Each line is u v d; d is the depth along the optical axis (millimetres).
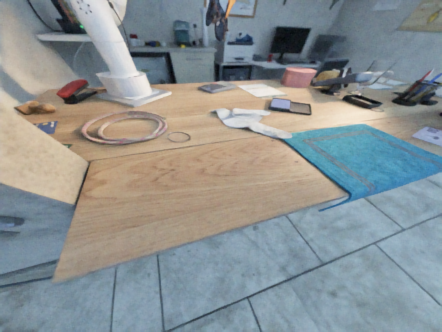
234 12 1757
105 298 718
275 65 1924
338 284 791
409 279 820
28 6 639
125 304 705
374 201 1193
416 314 718
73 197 228
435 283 812
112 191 241
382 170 296
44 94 531
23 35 559
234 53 1787
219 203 233
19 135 180
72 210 239
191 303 716
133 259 175
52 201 201
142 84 491
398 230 1024
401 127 448
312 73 658
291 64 2030
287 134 381
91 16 339
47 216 233
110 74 468
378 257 894
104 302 708
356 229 1017
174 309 699
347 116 492
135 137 356
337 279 807
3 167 154
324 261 869
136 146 331
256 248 906
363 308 726
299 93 650
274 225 1016
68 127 377
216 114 465
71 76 785
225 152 327
